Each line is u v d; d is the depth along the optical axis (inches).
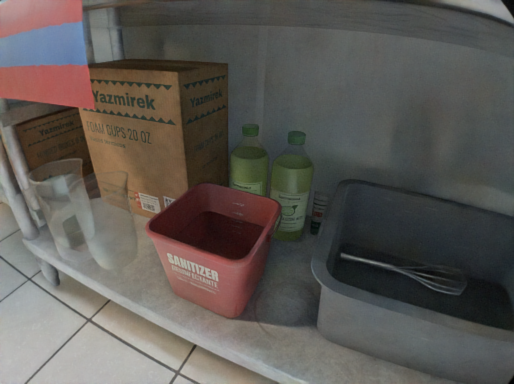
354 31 24.46
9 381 21.09
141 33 33.60
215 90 27.03
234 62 30.70
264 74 29.91
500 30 5.64
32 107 28.63
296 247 28.57
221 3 8.24
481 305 21.99
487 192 25.84
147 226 19.11
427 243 25.86
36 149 32.08
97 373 23.62
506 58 19.92
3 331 25.67
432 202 24.24
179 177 26.60
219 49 30.65
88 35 32.65
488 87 21.77
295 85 29.20
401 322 15.35
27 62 9.66
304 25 21.11
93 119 27.88
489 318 20.74
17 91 10.77
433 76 23.45
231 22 22.03
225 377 24.34
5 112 26.00
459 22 6.57
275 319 21.26
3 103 25.60
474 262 24.53
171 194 28.25
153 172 27.80
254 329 20.46
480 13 4.74
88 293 31.50
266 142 33.85
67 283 32.48
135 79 23.20
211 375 24.43
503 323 20.13
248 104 32.46
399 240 26.95
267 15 12.75
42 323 27.37
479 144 24.27
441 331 14.42
